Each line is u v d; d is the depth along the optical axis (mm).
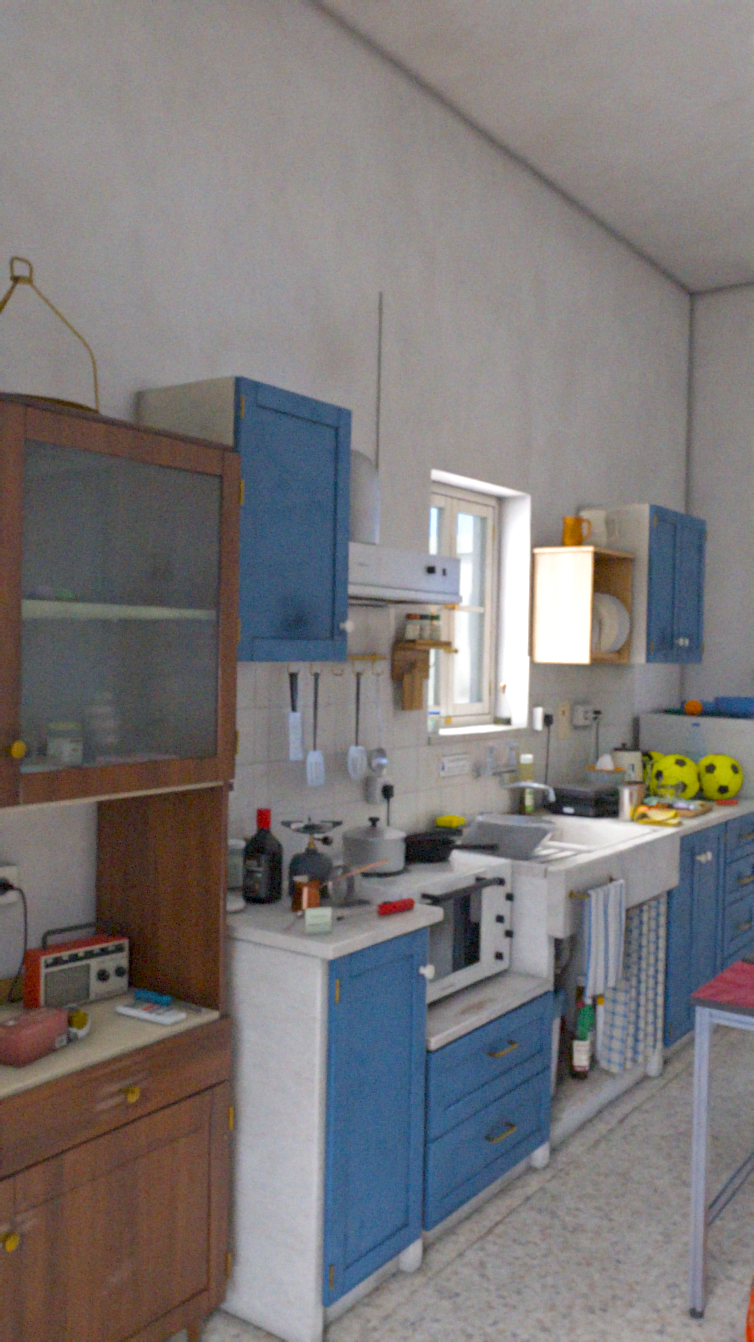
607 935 3300
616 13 3167
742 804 4643
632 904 3587
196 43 2771
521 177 4141
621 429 4954
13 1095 1926
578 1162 3273
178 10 2719
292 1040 2381
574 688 4623
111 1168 2107
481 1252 2772
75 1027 2178
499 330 4043
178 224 2740
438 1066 2697
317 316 3191
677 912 3999
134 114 2616
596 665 4793
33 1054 2047
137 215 2633
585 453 4660
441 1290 2604
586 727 4730
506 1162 2996
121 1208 2126
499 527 4350
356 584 2914
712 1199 2625
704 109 3713
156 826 2465
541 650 4281
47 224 2425
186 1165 2266
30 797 1924
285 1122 2394
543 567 4274
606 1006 3686
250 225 2951
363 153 3345
